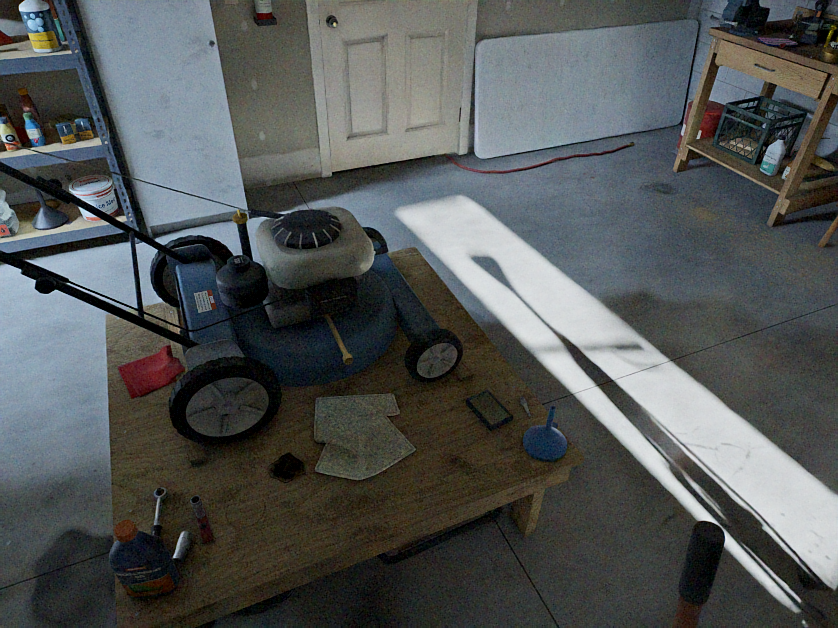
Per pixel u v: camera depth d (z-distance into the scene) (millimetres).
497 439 1646
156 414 1694
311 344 1683
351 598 1711
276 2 3160
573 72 4073
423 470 1560
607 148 4306
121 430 1646
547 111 4131
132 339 1945
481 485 1527
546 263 3104
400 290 1932
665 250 3226
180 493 1491
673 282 2990
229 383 1509
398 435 1645
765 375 2471
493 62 3803
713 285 2975
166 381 1783
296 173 3769
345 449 1603
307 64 3409
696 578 714
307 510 1460
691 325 2722
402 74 3675
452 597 1719
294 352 1660
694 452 2149
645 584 1760
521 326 2693
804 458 2137
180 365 1818
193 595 1291
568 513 1943
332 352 1677
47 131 2950
